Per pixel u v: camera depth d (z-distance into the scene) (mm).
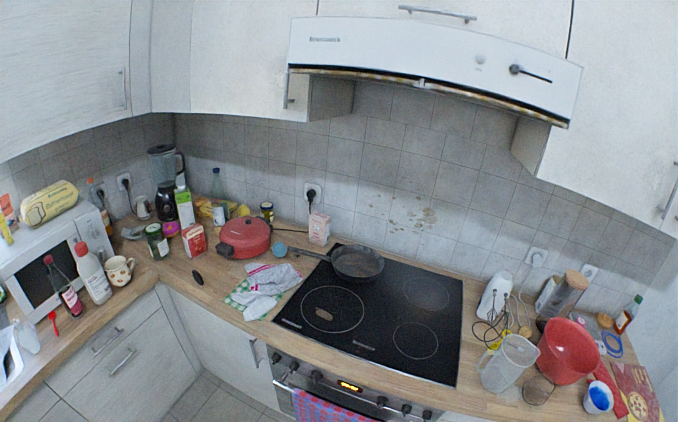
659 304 760
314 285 953
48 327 515
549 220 869
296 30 469
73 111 549
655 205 418
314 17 445
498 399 614
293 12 551
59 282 554
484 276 1075
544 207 857
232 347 976
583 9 319
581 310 948
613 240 779
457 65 408
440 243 1085
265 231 1059
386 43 431
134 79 740
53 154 681
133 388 820
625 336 792
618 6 269
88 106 600
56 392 455
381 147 993
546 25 378
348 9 512
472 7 423
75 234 643
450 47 397
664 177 380
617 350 723
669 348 789
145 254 949
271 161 1195
